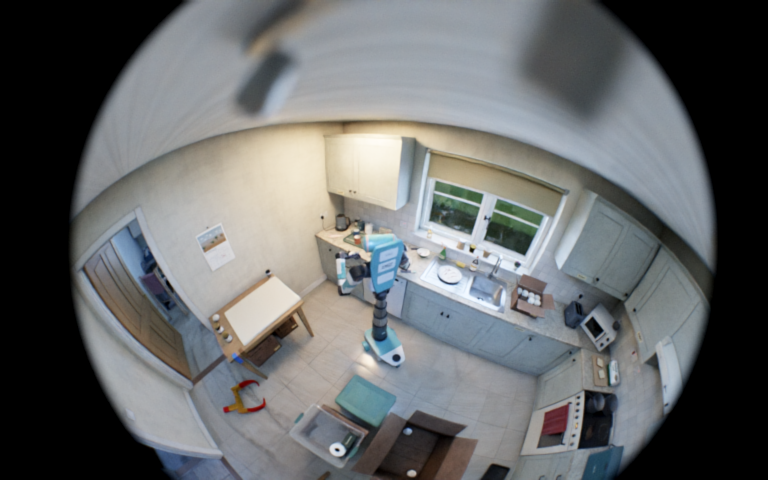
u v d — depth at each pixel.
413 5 0.070
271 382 1.442
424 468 0.816
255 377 1.424
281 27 0.066
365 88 0.448
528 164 1.276
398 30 0.124
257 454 0.641
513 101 0.321
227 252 1.373
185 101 0.136
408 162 1.775
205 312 1.215
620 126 0.106
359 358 1.922
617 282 0.857
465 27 0.094
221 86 0.172
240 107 0.107
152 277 1.099
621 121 0.092
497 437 1.026
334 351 1.957
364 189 2.008
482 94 0.351
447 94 0.435
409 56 0.206
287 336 2.006
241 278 1.601
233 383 1.245
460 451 0.732
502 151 1.356
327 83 0.364
